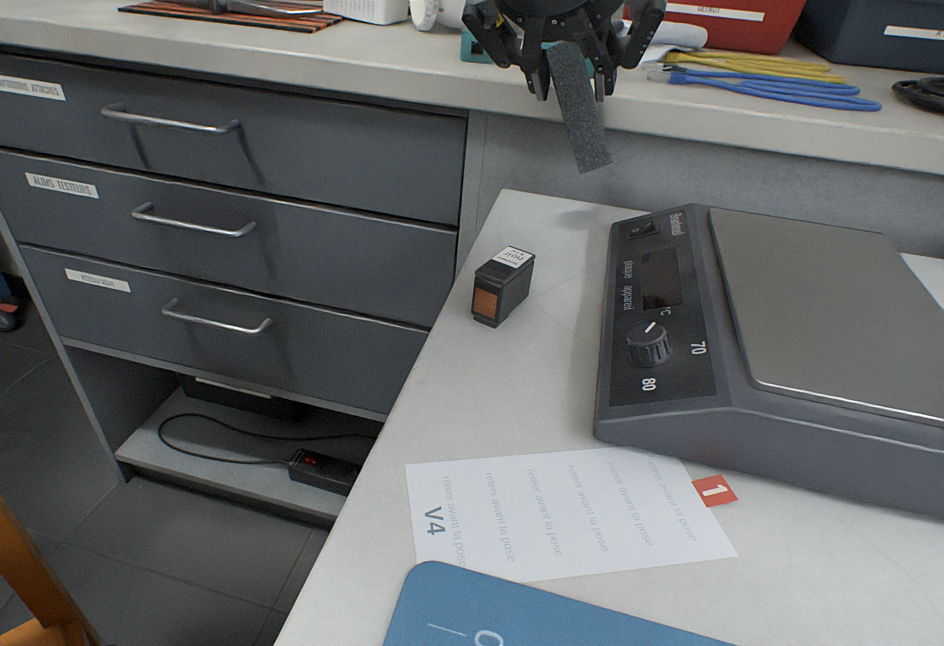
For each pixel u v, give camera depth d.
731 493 0.275
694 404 0.273
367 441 1.213
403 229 0.658
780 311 0.322
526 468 0.285
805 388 0.269
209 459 1.148
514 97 0.527
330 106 0.594
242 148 0.651
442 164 0.599
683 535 0.259
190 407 1.260
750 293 0.336
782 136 0.489
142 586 1.031
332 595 0.227
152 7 0.685
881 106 0.506
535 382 0.338
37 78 0.668
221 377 0.910
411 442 0.294
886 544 0.262
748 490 0.282
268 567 1.075
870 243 0.402
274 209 0.689
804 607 0.235
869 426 0.258
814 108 0.504
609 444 0.302
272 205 0.686
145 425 1.210
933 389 0.274
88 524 1.124
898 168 0.481
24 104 0.695
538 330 0.380
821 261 0.375
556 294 0.418
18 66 0.665
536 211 0.532
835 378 0.276
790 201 0.531
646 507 0.270
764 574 0.246
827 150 0.486
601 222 0.522
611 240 0.454
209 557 1.084
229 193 0.693
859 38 0.658
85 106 0.673
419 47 0.613
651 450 0.291
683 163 0.536
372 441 1.213
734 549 0.255
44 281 0.882
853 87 0.561
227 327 0.779
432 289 0.697
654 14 0.346
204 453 1.159
